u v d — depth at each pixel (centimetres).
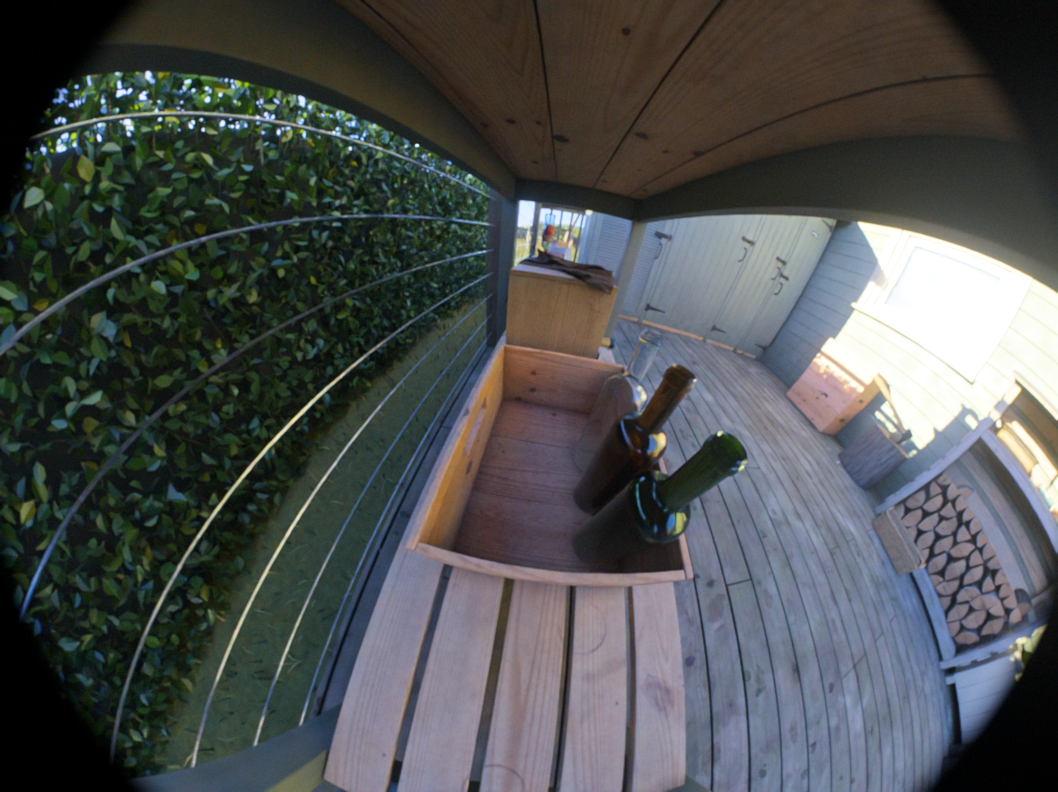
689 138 16.7
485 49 7.9
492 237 81.5
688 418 92.3
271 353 40.1
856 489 55.5
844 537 37.6
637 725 9.8
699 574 40.6
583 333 49.7
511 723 10.7
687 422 89.9
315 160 33.4
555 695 13.8
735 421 95.1
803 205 10.1
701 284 158.3
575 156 34.3
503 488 36.5
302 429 56.5
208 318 22.2
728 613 31.0
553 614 22.3
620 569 26.6
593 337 50.0
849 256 74.1
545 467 41.0
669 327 194.5
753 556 42.0
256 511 32.3
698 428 87.4
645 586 25.3
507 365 47.8
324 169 36.0
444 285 153.2
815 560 35.1
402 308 110.2
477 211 144.9
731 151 15.1
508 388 52.4
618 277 76.1
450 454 23.4
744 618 28.9
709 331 185.7
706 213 28.1
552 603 23.5
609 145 26.3
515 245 75.5
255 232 27.5
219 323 25.4
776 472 68.3
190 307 15.3
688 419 91.7
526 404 54.4
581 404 52.9
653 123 16.5
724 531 49.8
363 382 81.9
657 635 19.3
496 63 9.9
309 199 35.6
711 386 121.1
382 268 82.0
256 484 34.9
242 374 34.3
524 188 60.0
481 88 14.0
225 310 26.3
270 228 31.2
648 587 25.2
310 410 61.4
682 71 6.9
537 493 36.6
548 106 17.9
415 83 10.3
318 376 63.7
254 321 35.4
